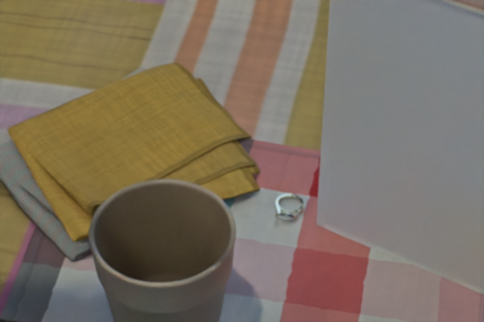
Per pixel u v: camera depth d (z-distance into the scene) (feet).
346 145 2.956
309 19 3.713
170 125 3.333
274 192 3.253
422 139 2.834
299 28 3.699
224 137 3.335
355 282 3.058
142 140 3.293
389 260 3.107
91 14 3.727
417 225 3.007
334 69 2.831
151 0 3.759
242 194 3.208
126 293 2.687
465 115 2.733
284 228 3.170
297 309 2.998
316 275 3.070
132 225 2.881
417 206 2.968
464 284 3.051
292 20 3.714
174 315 2.732
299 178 3.288
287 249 3.123
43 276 3.048
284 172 3.302
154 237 2.927
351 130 2.919
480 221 2.899
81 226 3.078
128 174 3.224
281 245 3.131
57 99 3.476
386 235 3.079
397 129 2.850
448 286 3.055
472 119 2.731
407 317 2.989
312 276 3.067
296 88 3.527
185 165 3.258
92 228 2.745
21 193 3.199
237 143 3.344
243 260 3.095
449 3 2.570
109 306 2.846
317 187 3.268
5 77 3.533
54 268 3.066
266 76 3.558
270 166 3.315
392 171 2.937
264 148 3.360
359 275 3.073
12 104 3.459
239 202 3.227
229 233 2.764
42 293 3.012
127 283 2.660
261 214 3.199
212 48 3.634
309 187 3.268
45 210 3.167
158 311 2.706
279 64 3.593
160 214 2.893
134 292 2.673
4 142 3.358
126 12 3.736
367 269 3.086
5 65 3.567
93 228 2.747
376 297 3.028
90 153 3.254
